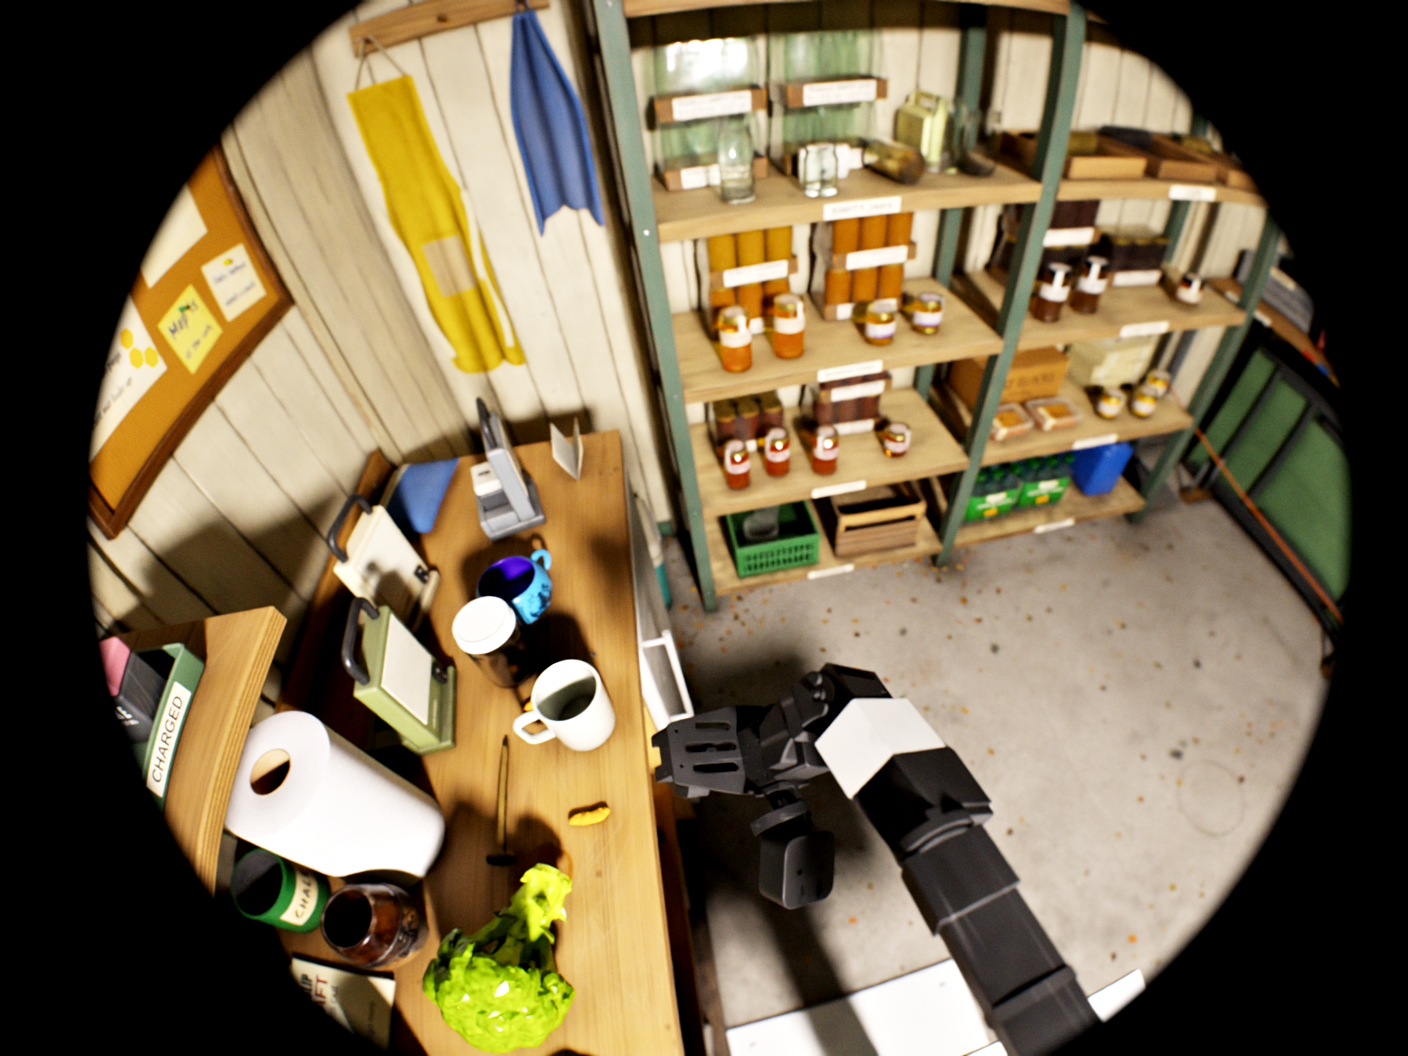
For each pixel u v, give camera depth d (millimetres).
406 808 548
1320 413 1487
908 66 1149
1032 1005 197
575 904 553
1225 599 1690
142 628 484
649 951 517
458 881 573
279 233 834
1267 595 1674
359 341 1079
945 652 1685
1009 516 1880
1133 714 1475
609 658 762
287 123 850
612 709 683
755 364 1280
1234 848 1166
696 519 1527
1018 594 1802
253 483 720
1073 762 1409
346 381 996
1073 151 1113
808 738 347
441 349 1454
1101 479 1842
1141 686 1529
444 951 433
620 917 541
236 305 702
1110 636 1656
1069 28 794
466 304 1324
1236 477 1877
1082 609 1735
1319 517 1538
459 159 1141
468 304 1322
